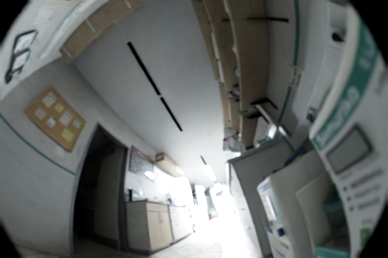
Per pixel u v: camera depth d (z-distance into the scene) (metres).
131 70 1.649
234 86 1.165
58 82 0.864
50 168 0.628
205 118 2.874
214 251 0.923
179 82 2.032
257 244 0.469
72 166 0.943
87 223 1.506
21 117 0.322
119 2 0.573
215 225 3.279
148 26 1.170
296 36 0.303
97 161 2.642
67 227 0.505
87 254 0.520
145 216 1.358
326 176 0.145
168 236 1.510
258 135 1.413
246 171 0.766
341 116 0.054
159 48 1.485
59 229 0.401
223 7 0.546
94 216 1.466
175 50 1.562
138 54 1.467
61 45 0.600
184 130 3.069
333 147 0.072
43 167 0.540
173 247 1.372
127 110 2.243
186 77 1.978
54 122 0.796
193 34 1.394
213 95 2.387
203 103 2.509
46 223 0.298
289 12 0.228
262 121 1.184
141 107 2.274
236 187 0.950
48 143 0.676
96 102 1.681
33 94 0.470
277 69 0.616
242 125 1.277
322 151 0.095
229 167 0.930
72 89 1.143
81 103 1.320
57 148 0.792
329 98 0.070
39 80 0.531
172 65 1.756
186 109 2.555
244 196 0.668
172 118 2.618
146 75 1.751
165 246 1.347
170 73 1.862
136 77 1.771
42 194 0.417
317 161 0.262
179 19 1.173
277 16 0.319
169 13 1.073
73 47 0.738
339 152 0.061
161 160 3.198
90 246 0.815
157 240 1.229
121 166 2.029
